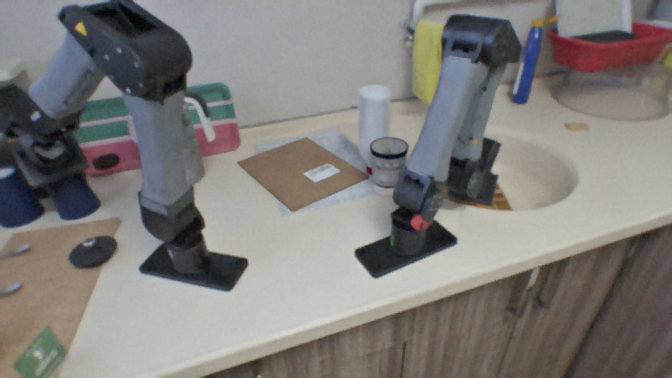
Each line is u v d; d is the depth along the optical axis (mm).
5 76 755
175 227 614
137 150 1008
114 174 992
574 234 735
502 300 866
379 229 770
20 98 632
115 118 971
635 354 985
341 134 1123
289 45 1034
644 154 969
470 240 733
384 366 846
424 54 1031
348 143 1074
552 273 877
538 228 753
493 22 565
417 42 1055
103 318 616
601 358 1099
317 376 779
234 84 1040
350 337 729
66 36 471
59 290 664
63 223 828
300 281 664
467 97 605
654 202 806
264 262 706
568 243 713
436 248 703
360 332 731
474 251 708
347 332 718
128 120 981
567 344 1124
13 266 718
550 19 1123
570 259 871
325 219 803
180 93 511
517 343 1008
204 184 935
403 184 652
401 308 638
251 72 1038
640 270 937
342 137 1106
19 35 835
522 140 1093
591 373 1145
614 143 1022
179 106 521
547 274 872
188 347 567
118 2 488
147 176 565
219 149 1061
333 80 1127
